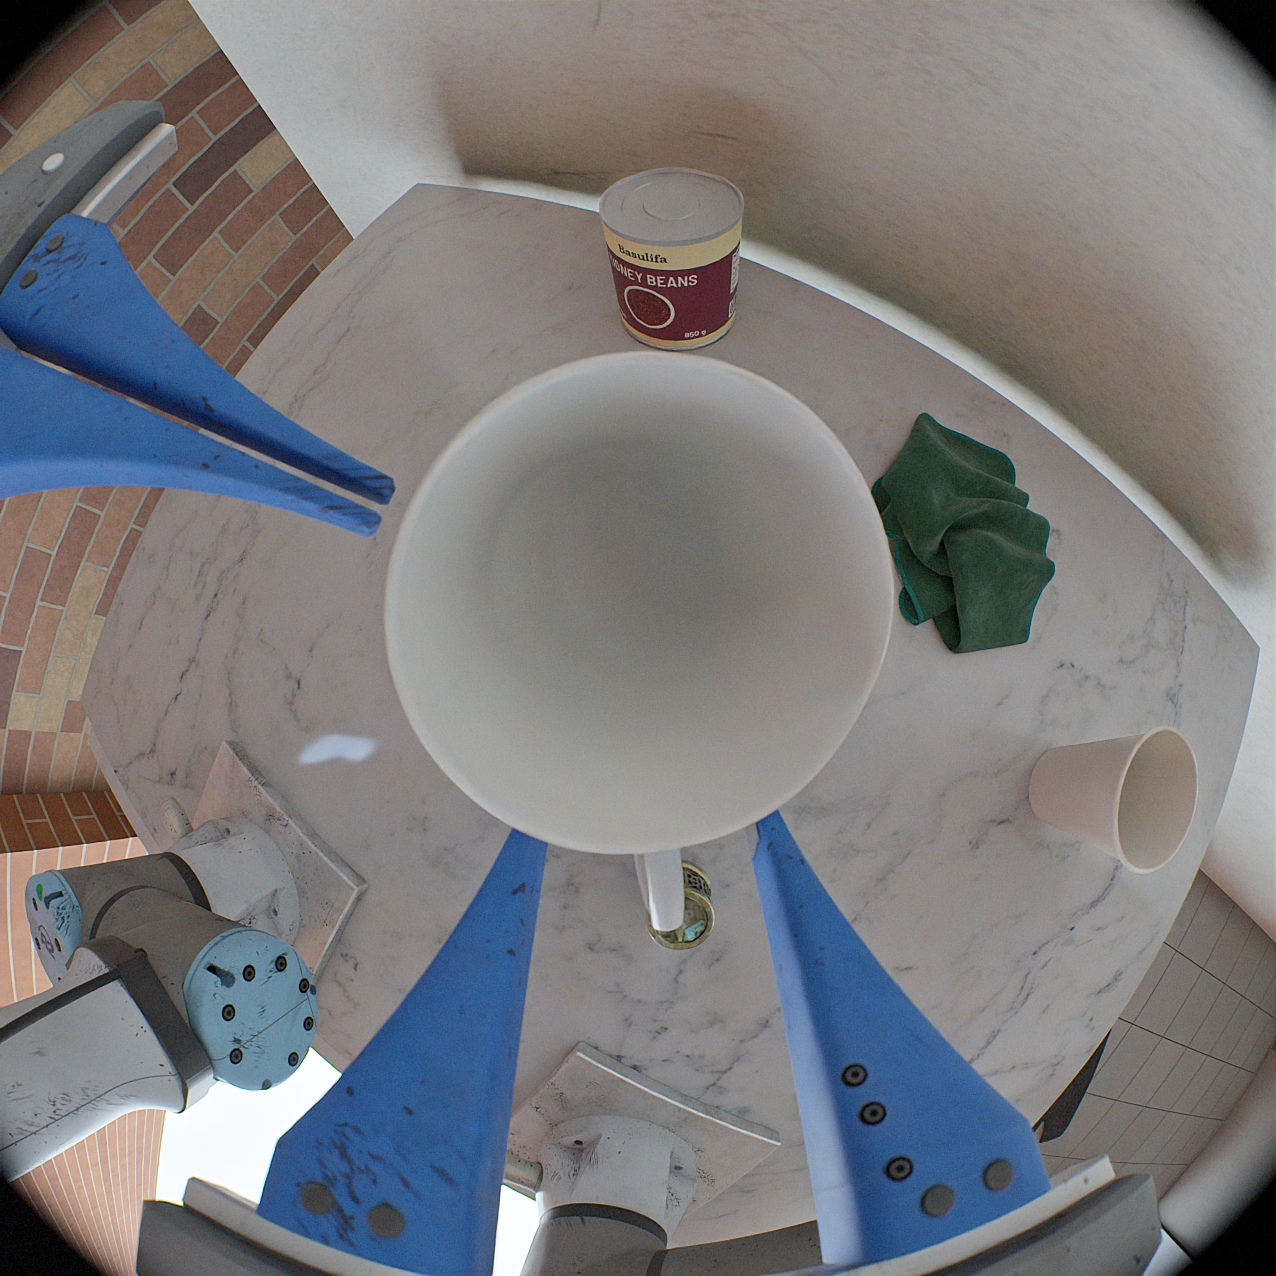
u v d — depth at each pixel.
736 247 0.293
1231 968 0.789
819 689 0.102
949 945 0.287
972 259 0.302
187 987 0.132
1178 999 0.830
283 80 0.348
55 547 0.546
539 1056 0.302
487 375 0.395
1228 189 0.085
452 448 0.068
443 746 0.082
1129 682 0.300
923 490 0.304
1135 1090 0.771
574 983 0.311
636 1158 0.231
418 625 0.082
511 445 0.082
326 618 0.374
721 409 0.084
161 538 0.418
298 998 0.186
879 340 0.367
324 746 0.357
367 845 0.341
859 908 0.301
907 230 0.318
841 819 0.314
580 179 0.453
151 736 0.380
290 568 0.386
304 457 0.078
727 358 0.376
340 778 0.351
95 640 0.713
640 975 0.308
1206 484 0.280
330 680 0.365
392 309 0.426
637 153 0.383
